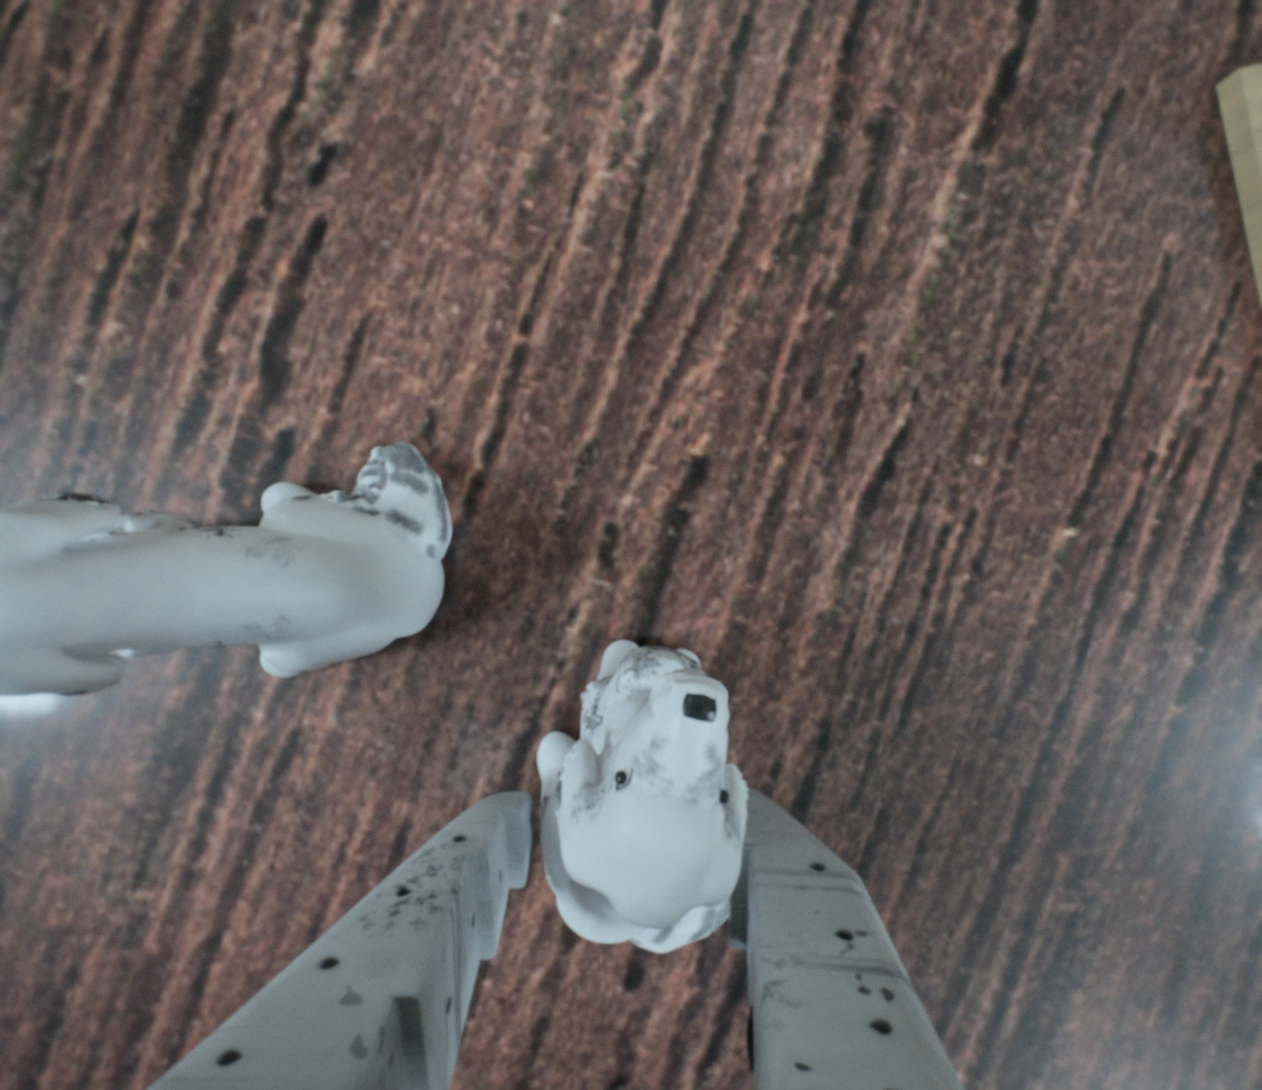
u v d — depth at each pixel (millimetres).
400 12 103
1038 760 110
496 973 108
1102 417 109
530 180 105
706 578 107
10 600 57
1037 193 108
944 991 111
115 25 101
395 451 101
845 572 108
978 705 110
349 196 104
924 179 107
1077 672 110
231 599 79
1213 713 111
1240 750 112
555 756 101
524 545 106
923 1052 52
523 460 106
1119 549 110
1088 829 111
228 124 103
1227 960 112
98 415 103
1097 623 110
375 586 89
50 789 104
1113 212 108
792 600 108
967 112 107
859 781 109
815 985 58
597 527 106
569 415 106
